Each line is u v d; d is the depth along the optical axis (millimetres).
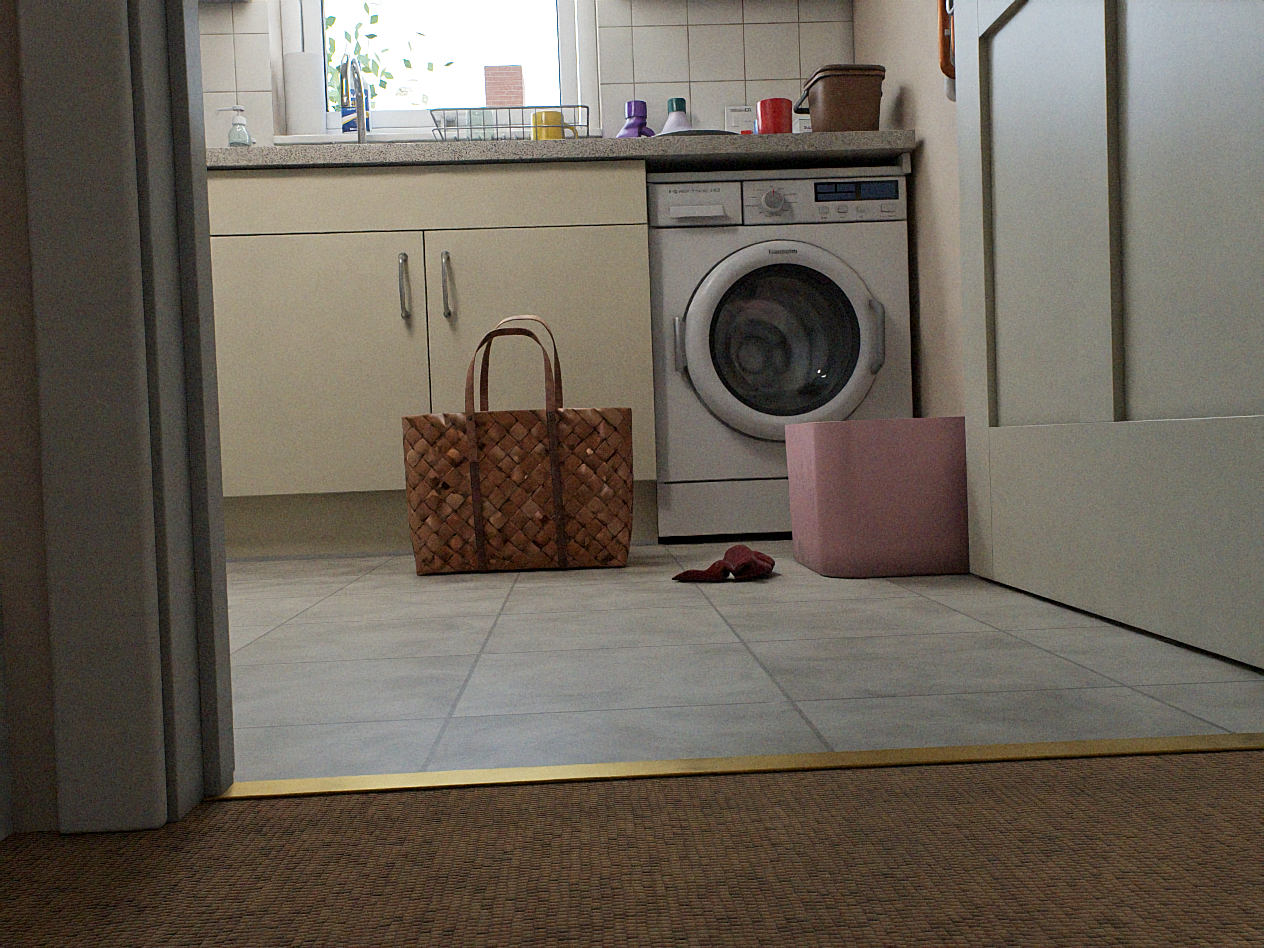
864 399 2610
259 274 2511
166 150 771
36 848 710
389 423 2531
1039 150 1533
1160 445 1216
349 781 815
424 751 899
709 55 3113
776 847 660
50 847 711
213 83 3057
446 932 561
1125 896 575
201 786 791
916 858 635
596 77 3233
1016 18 1596
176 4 782
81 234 720
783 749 865
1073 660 1156
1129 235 1295
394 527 2602
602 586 1895
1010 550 1653
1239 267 1085
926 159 2535
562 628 1476
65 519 724
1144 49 1248
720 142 2525
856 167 2596
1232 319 1099
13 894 636
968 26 1746
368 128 3120
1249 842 644
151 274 739
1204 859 621
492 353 2538
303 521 2592
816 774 798
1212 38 1118
